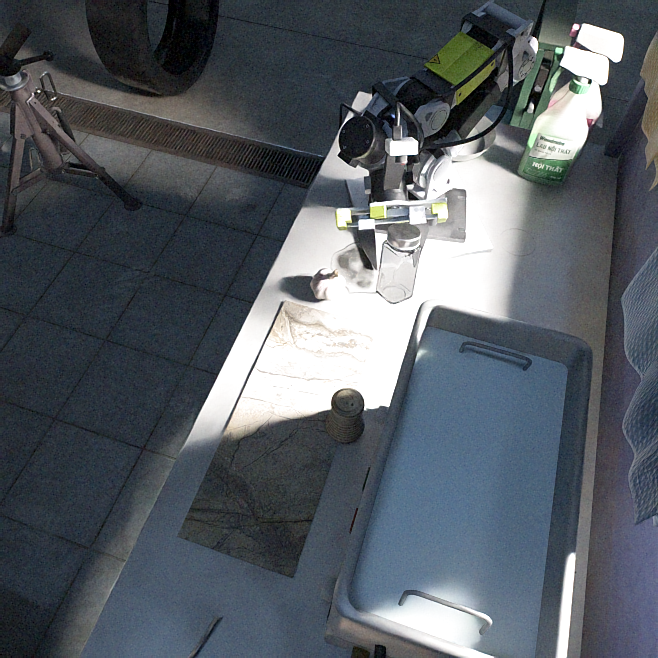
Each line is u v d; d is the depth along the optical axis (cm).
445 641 44.0
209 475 78.5
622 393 78.5
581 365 57.6
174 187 229.5
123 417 175.4
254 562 72.6
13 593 148.2
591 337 92.7
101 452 169.2
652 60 77.0
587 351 58.2
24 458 167.7
